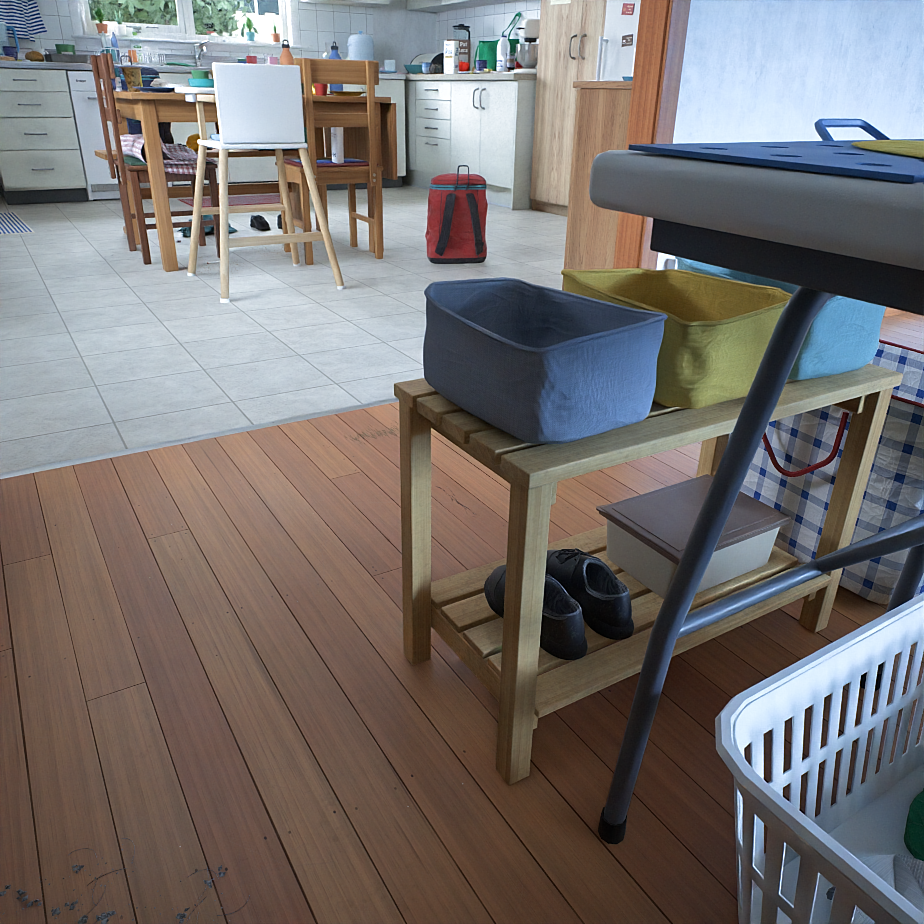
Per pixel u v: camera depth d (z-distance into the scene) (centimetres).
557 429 78.7
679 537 111.4
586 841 88.8
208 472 171.7
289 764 98.1
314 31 645.4
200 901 81.4
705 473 137.2
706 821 91.6
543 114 530.6
